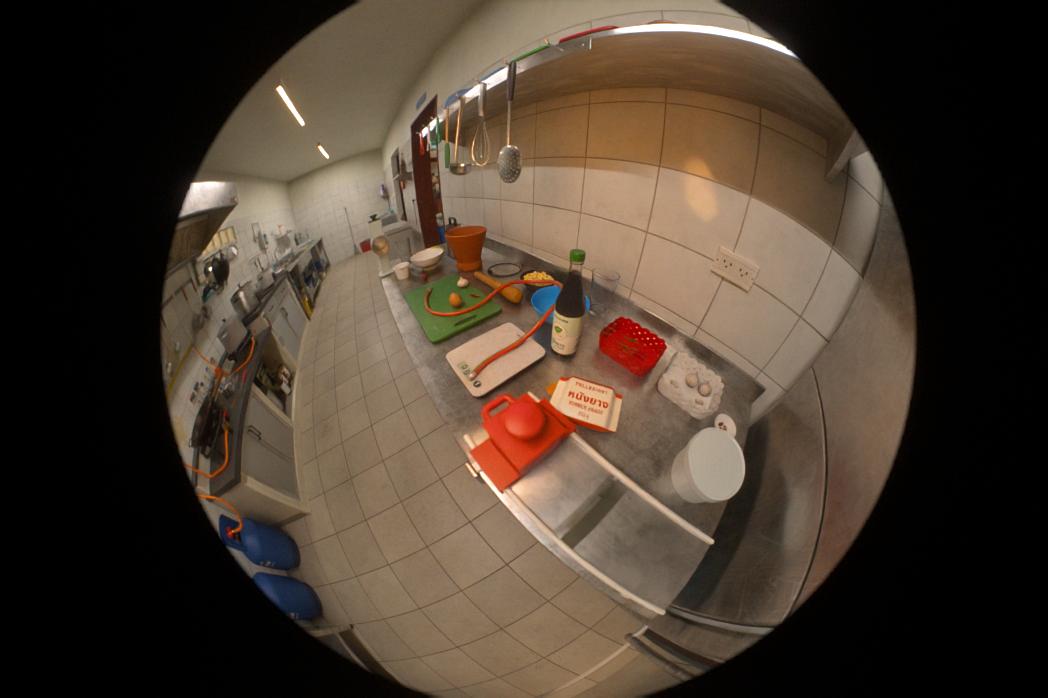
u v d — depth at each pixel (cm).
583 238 70.4
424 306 70.3
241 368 48.9
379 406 124.1
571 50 15.2
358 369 146.5
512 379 50.1
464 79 59.5
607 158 48.2
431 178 191.8
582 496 22.6
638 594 10.5
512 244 102.6
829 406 11.7
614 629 27.0
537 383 49.5
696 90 17.5
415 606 31.4
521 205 84.7
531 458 21.4
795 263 22.8
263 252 118.4
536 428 21.4
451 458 105.3
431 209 215.9
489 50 38.6
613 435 39.5
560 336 50.8
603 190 55.3
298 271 177.1
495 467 24.2
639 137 37.7
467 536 72.1
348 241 378.4
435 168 719.8
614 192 53.1
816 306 20.4
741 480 21.3
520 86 35.3
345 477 78.9
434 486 90.7
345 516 59.6
